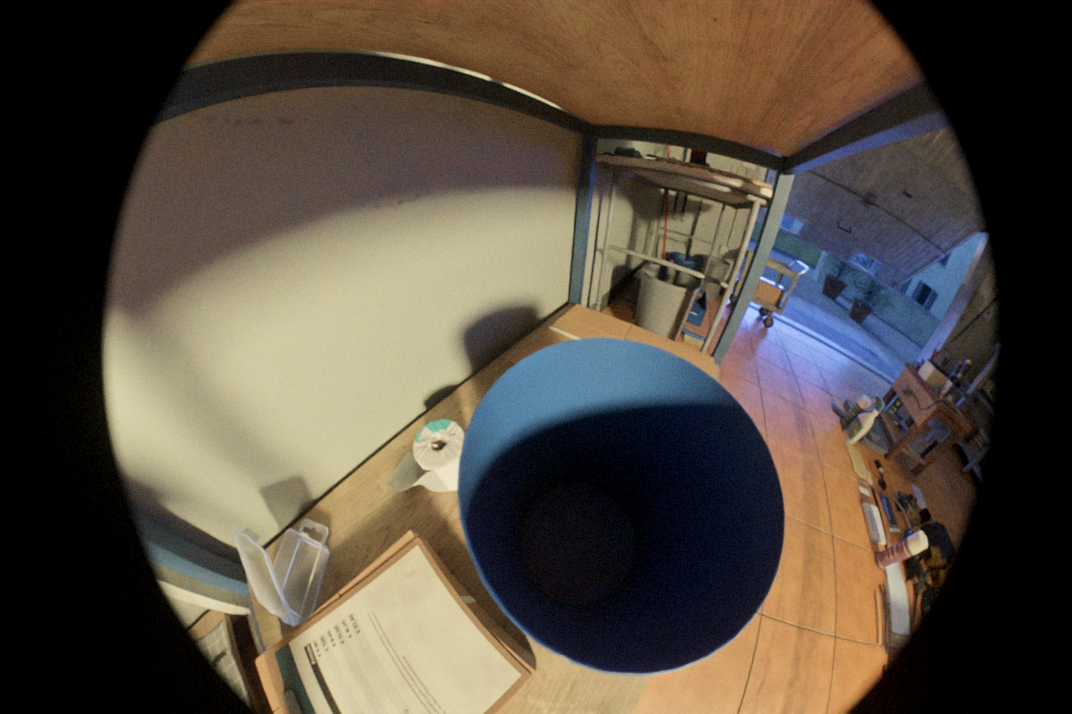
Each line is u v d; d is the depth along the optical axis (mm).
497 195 481
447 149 336
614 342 238
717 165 1416
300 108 128
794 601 276
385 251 327
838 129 124
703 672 224
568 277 923
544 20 141
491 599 244
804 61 76
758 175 1249
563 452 333
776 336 1398
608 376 262
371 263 313
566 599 249
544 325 815
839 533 360
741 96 198
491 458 191
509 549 210
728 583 96
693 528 191
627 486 340
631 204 1263
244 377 174
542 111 406
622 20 128
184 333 89
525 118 436
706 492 192
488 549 124
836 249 1537
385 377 406
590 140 598
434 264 422
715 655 247
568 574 278
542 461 317
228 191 99
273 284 189
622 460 328
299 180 172
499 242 548
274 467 225
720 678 201
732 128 323
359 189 249
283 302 208
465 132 345
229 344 148
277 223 169
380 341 375
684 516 216
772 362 1132
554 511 358
